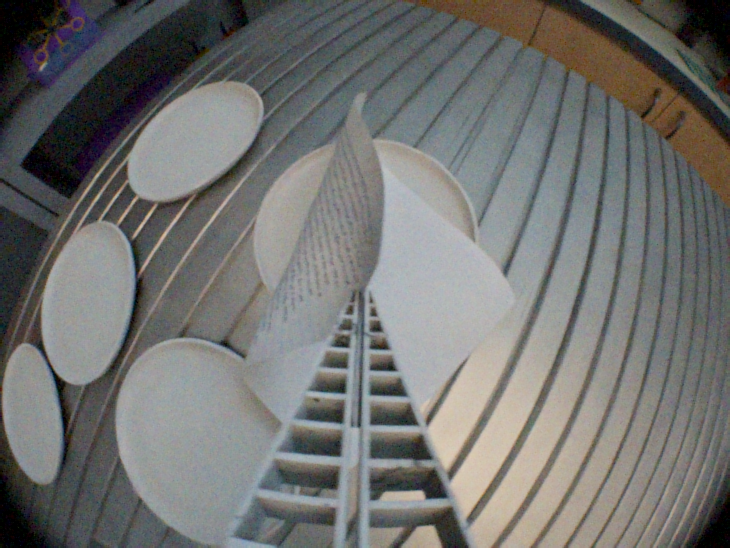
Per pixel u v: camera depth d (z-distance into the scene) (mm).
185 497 186
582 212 270
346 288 164
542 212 269
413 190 267
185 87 343
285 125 304
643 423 201
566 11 385
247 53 360
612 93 483
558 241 269
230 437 206
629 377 217
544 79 340
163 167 286
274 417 210
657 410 206
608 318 240
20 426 186
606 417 211
